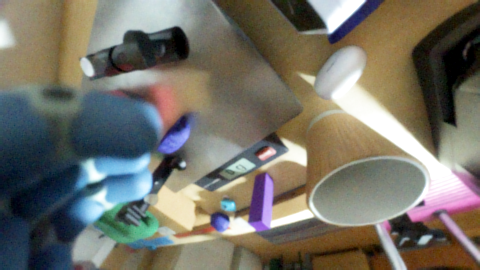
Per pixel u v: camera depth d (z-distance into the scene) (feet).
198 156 0.771
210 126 0.657
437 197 1.763
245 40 0.453
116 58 0.389
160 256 9.541
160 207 1.055
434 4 0.384
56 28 0.656
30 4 0.509
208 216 1.373
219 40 0.467
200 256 7.447
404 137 0.631
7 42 0.532
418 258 4.873
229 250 8.406
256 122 0.604
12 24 0.506
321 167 0.417
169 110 0.654
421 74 0.473
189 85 0.572
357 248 6.736
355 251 6.401
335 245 6.890
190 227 1.140
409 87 0.522
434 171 0.689
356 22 0.361
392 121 0.606
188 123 0.671
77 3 0.583
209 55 0.498
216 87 0.557
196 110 0.627
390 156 0.317
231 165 0.824
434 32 0.405
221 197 1.161
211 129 0.664
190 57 0.513
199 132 0.686
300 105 0.537
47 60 0.733
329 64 0.468
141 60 0.286
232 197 1.132
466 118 0.398
